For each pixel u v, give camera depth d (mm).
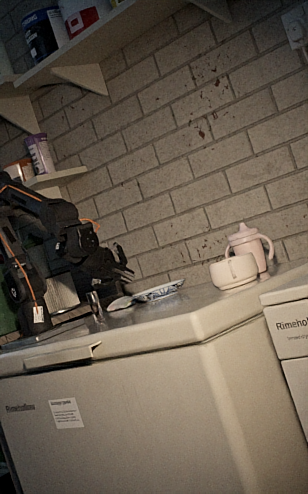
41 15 2211
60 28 2220
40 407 1848
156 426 1552
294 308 1275
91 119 2403
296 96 1856
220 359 1417
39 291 2022
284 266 1750
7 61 2428
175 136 2167
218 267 1631
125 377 1588
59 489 1873
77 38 2048
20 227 2817
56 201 1856
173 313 1502
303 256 1949
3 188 1947
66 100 2468
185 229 2222
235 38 1944
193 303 1575
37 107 2583
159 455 1567
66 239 1853
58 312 2367
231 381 1423
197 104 2082
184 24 2051
